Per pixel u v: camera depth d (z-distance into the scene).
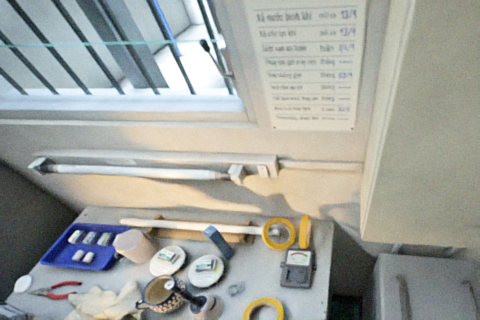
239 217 0.862
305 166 0.623
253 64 0.445
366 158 0.551
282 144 0.590
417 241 0.538
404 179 0.388
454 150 0.333
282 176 0.683
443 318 0.734
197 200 0.831
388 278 0.819
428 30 0.227
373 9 0.361
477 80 0.258
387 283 0.809
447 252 0.878
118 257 0.790
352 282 1.306
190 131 0.589
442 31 0.227
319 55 0.418
